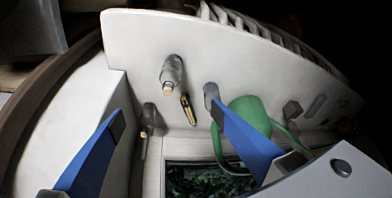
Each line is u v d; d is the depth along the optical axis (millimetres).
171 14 192
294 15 885
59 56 139
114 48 203
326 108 545
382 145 632
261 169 63
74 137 127
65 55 156
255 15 885
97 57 250
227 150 454
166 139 406
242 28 377
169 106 366
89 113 161
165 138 407
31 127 86
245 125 86
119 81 232
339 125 717
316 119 621
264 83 352
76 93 169
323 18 888
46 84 117
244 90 363
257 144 68
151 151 361
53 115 123
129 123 323
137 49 220
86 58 233
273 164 52
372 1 613
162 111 378
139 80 278
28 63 105
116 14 156
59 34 116
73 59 186
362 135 682
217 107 115
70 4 249
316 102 449
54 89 147
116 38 189
